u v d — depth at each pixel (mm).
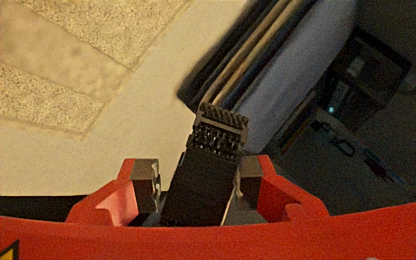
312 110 1277
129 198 94
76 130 197
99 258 52
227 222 2661
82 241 56
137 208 101
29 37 123
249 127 340
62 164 215
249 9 269
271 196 91
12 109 141
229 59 271
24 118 152
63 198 1565
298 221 63
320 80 897
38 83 146
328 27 329
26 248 53
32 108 153
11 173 174
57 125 179
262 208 98
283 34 255
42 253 52
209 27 242
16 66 127
